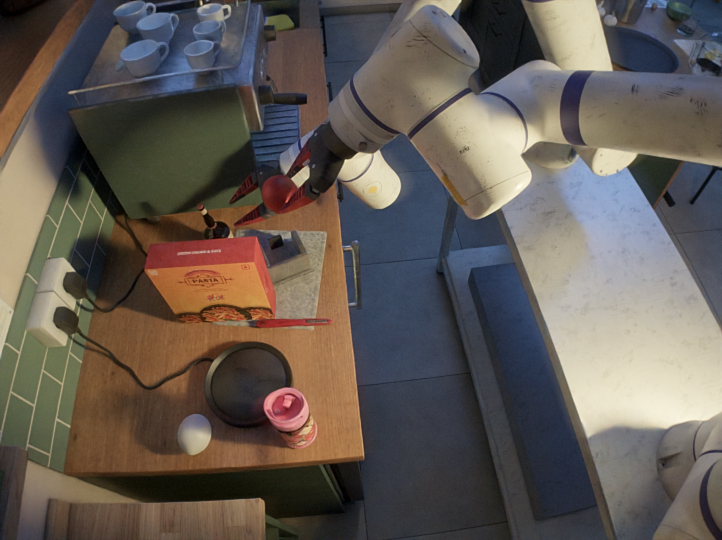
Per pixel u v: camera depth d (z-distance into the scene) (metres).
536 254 1.168
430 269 2.205
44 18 0.537
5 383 0.704
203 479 0.921
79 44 1.047
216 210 1.212
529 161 1.363
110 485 0.940
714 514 0.523
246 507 0.819
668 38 1.740
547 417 1.540
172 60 0.954
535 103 0.575
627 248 1.172
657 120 0.464
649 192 1.955
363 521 1.591
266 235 1.153
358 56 3.279
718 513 0.517
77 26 0.566
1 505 0.399
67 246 0.958
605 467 0.864
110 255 1.137
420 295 2.126
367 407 1.837
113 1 1.237
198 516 0.809
